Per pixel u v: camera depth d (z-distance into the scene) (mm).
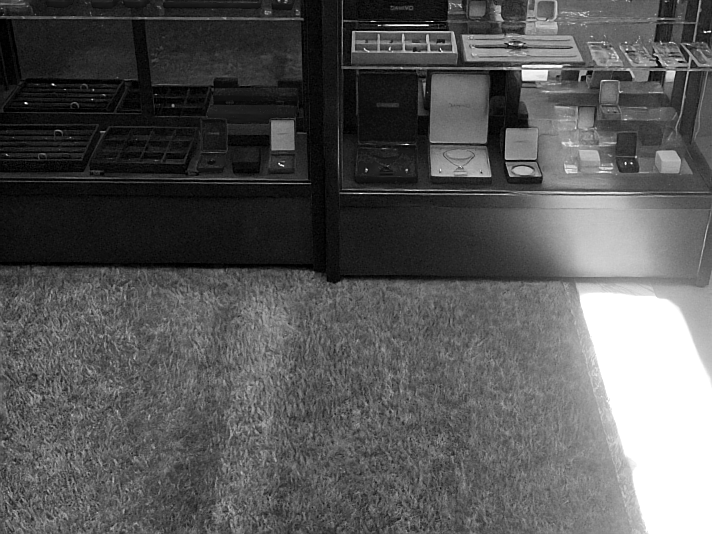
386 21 2706
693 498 2121
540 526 2058
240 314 2669
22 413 2344
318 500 2116
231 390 2403
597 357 2517
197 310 2684
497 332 2604
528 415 2329
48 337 2580
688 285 2786
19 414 2335
